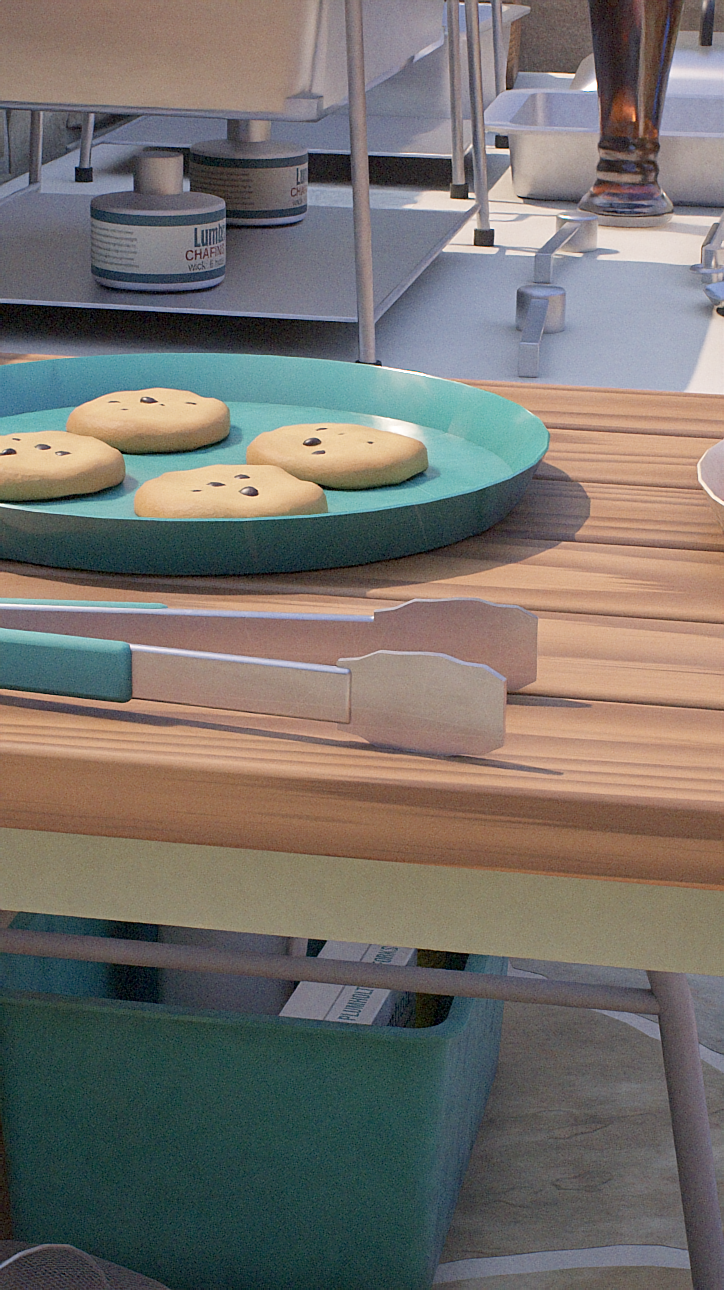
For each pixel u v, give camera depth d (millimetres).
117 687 857
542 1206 2174
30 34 1583
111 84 1585
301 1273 2012
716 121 2476
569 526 1085
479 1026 2170
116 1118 1995
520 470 1066
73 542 1002
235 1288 2028
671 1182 2215
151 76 1579
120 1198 2018
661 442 1223
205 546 997
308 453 1120
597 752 838
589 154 2261
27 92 1596
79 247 1850
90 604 895
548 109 2494
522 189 2284
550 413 1273
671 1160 2250
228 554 1001
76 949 1894
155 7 1564
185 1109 1981
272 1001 2304
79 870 922
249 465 1088
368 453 1116
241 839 829
